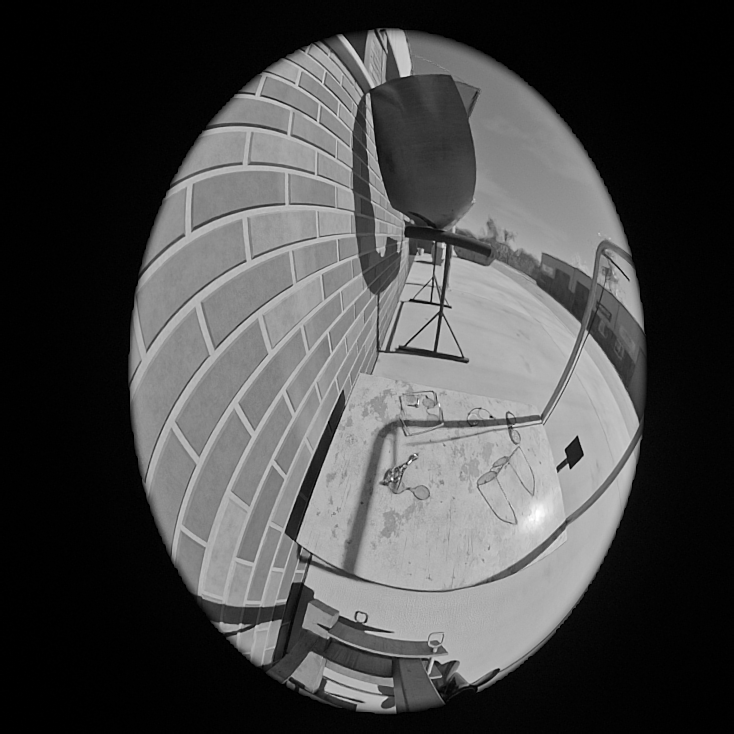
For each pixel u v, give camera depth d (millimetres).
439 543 242
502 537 215
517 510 245
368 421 458
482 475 334
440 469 360
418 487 333
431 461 376
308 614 153
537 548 150
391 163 452
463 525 260
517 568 145
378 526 274
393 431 437
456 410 483
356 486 332
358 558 225
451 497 309
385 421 459
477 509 278
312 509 282
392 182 526
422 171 440
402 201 604
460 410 483
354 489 327
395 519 285
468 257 8144
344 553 228
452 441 411
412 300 2015
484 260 7881
